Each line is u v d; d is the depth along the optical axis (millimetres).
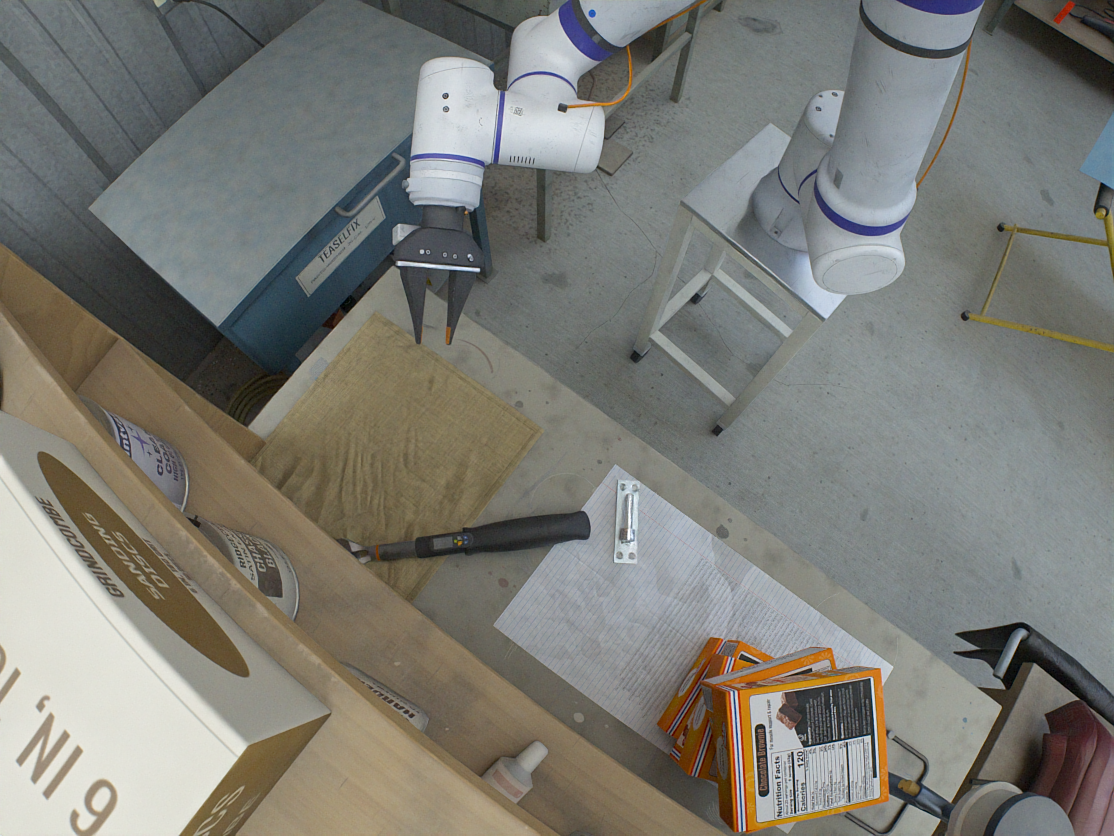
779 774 592
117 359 586
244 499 547
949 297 2116
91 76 1069
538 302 2071
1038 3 2424
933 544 1851
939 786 841
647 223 2169
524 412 1014
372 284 1877
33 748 136
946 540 1855
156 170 1176
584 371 2003
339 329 1053
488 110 767
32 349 250
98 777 135
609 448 999
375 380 1025
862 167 777
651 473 988
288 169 1169
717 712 647
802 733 604
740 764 595
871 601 1800
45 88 999
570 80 818
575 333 2040
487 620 920
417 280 822
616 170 2223
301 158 1177
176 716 141
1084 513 1880
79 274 1355
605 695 890
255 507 545
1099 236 2249
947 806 658
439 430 1002
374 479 978
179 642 161
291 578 515
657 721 879
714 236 1251
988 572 1823
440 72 751
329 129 1199
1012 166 2335
